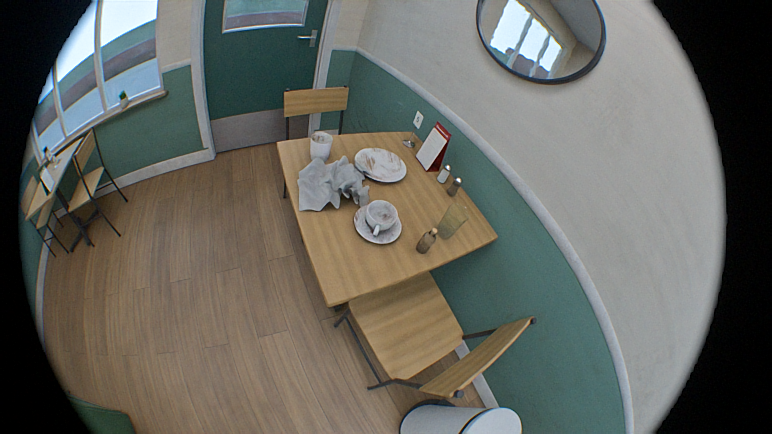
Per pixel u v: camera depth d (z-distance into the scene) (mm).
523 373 777
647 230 303
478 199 948
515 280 827
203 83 1208
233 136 1748
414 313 885
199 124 1408
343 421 863
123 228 1064
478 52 714
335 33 1364
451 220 844
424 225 797
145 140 1168
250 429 695
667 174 207
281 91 1654
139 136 1102
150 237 1136
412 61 1070
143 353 682
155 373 651
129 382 497
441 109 999
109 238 956
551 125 566
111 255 901
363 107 1659
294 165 832
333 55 1521
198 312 1002
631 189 348
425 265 697
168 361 744
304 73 1615
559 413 527
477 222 875
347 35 1413
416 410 923
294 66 1523
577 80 416
